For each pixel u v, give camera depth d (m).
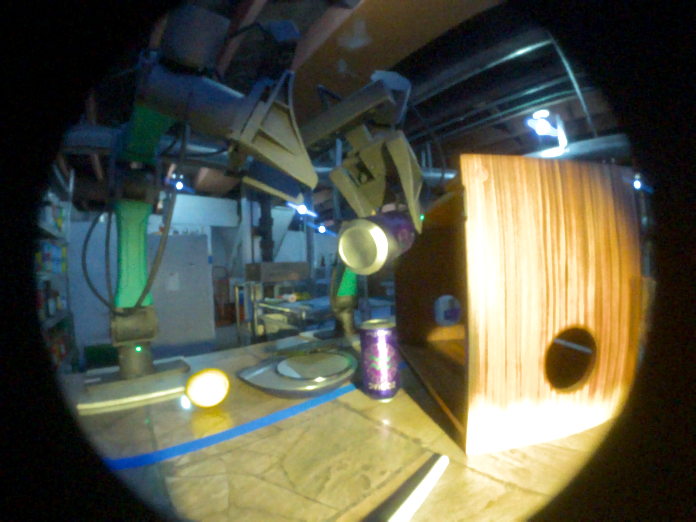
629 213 0.282
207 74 0.285
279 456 0.290
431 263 0.668
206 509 0.205
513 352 0.278
